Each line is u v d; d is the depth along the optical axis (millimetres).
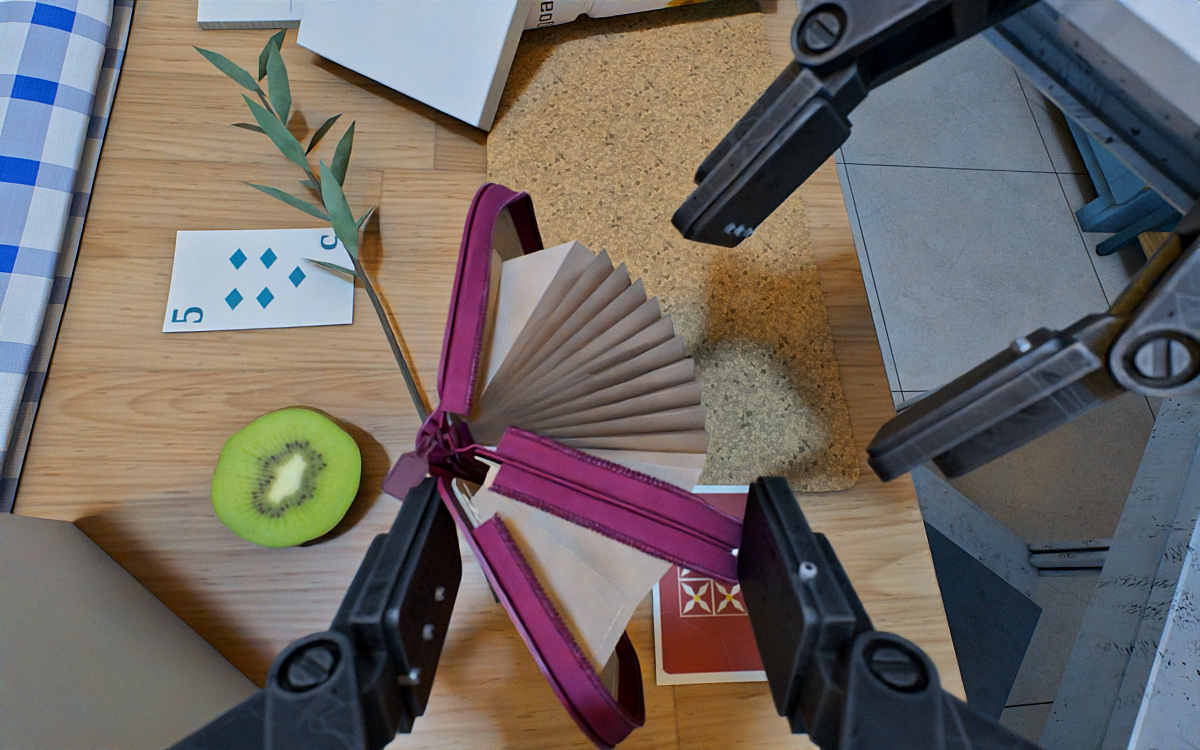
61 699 146
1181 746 293
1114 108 111
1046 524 1106
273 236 290
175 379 261
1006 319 1262
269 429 215
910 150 1401
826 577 95
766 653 111
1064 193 1417
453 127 329
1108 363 90
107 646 179
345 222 256
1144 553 358
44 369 254
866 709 77
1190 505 351
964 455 106
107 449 247
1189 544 335
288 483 220
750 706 244
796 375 298
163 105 310
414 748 224
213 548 239
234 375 265
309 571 241
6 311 249
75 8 302
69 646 166
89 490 241
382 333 281
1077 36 97
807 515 276
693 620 252
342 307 281
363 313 283
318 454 222
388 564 98
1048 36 114
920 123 1437
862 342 314
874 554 274
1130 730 296
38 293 256
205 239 285
